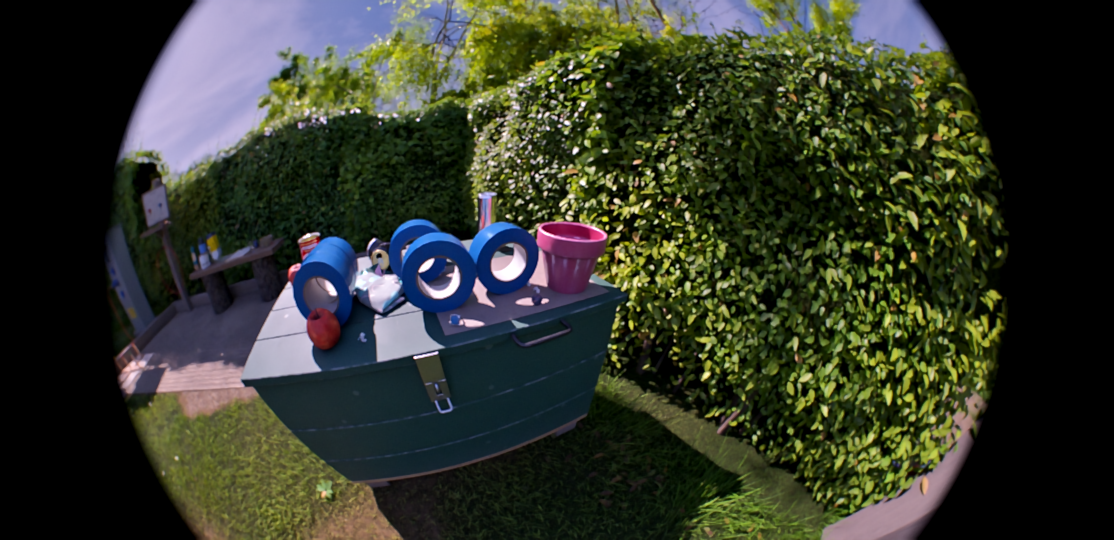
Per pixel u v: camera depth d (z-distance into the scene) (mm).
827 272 321
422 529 307
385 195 1976
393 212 2104
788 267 433
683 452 602
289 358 219
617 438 741
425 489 452
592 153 930
